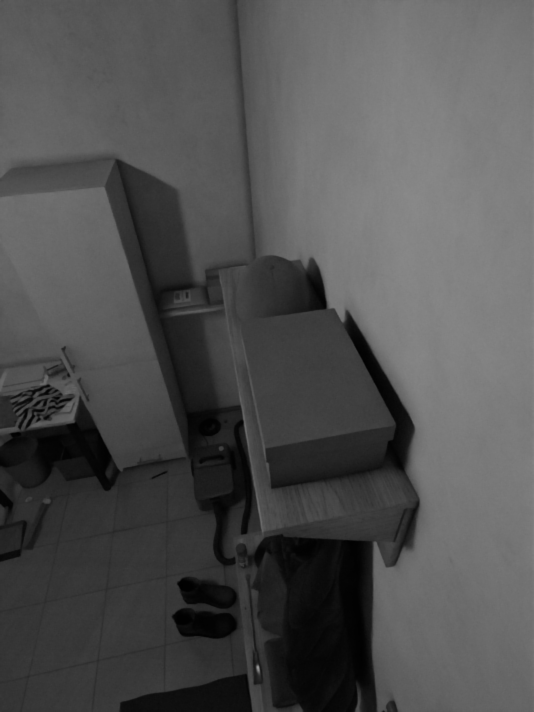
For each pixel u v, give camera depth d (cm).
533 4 28.5
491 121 34.2
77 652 204.0
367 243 65.3
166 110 185.2
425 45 41.9
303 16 80.7
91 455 246.7
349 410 59.2
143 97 180.4
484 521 44.2
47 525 255.6
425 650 67.0
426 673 68.1
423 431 55.6
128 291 193.9
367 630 104.6
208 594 213.9
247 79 166.9
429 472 55.6
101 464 278.7
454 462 48.6
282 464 58.6
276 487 62.3
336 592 89.5
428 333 50.2
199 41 171.5
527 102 30.3
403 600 73.9
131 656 201.9
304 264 113.2
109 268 184.8
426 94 43.0
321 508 59.6
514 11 30.2
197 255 233.2
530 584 38.2
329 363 67.1
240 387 79.2
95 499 268.0
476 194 37.5
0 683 195.7
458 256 41.7
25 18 157.2
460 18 36.1
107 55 168.8
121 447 264.5
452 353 45.5
